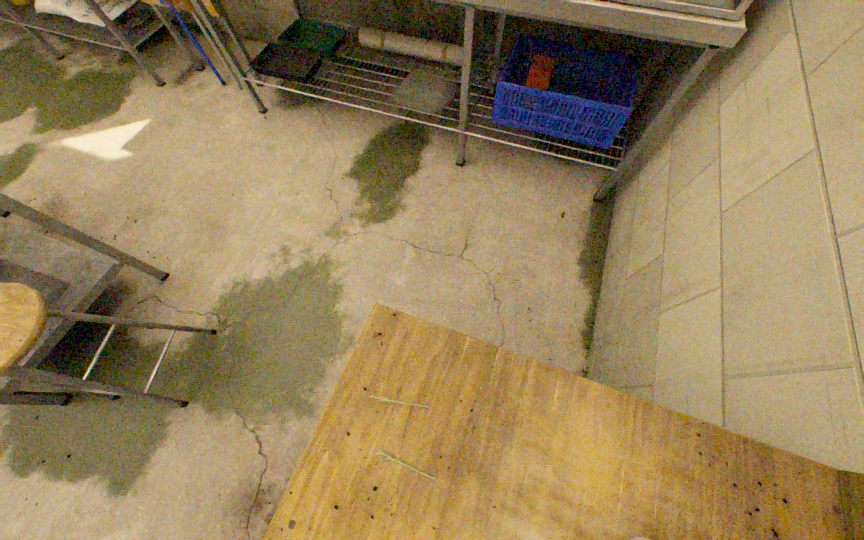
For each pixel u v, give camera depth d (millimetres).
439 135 1880
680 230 952
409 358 464
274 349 1353
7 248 1324
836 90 591
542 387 442
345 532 378
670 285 910
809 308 511
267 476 1152
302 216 1650
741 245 696
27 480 1166
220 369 1322
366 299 1441
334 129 1924
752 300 622
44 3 2028
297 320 1406
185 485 1147
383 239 1577
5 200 952
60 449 1207
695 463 399
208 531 1087
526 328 1365
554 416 426
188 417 1245
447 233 1583
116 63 2272
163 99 2086
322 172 1777
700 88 1123
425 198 1681
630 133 1759
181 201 1713
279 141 1891
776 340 547
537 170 1745
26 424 1249
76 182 1791
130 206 1707
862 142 514
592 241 1542
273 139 1900
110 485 1153
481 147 1829
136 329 1406
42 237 1344
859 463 392
